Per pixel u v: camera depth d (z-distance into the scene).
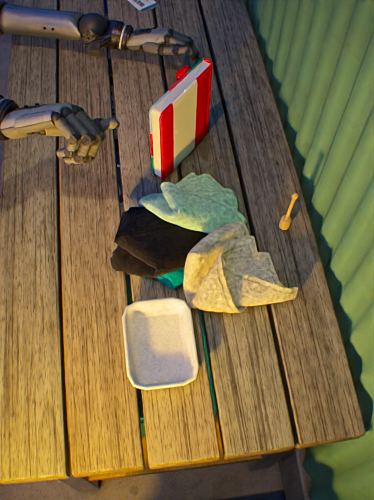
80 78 1.272
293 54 1.142
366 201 0.853
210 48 1.363
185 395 0.923
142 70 1.288
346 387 0.935
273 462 1.495
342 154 0.955
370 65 0.785
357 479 0.999
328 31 0.920
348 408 0.917
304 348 0.968
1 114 0.732
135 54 1.315
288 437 0.893
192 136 1.123
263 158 1.169
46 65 1.292
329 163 1.003
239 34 1.361
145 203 1.041
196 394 0.925
